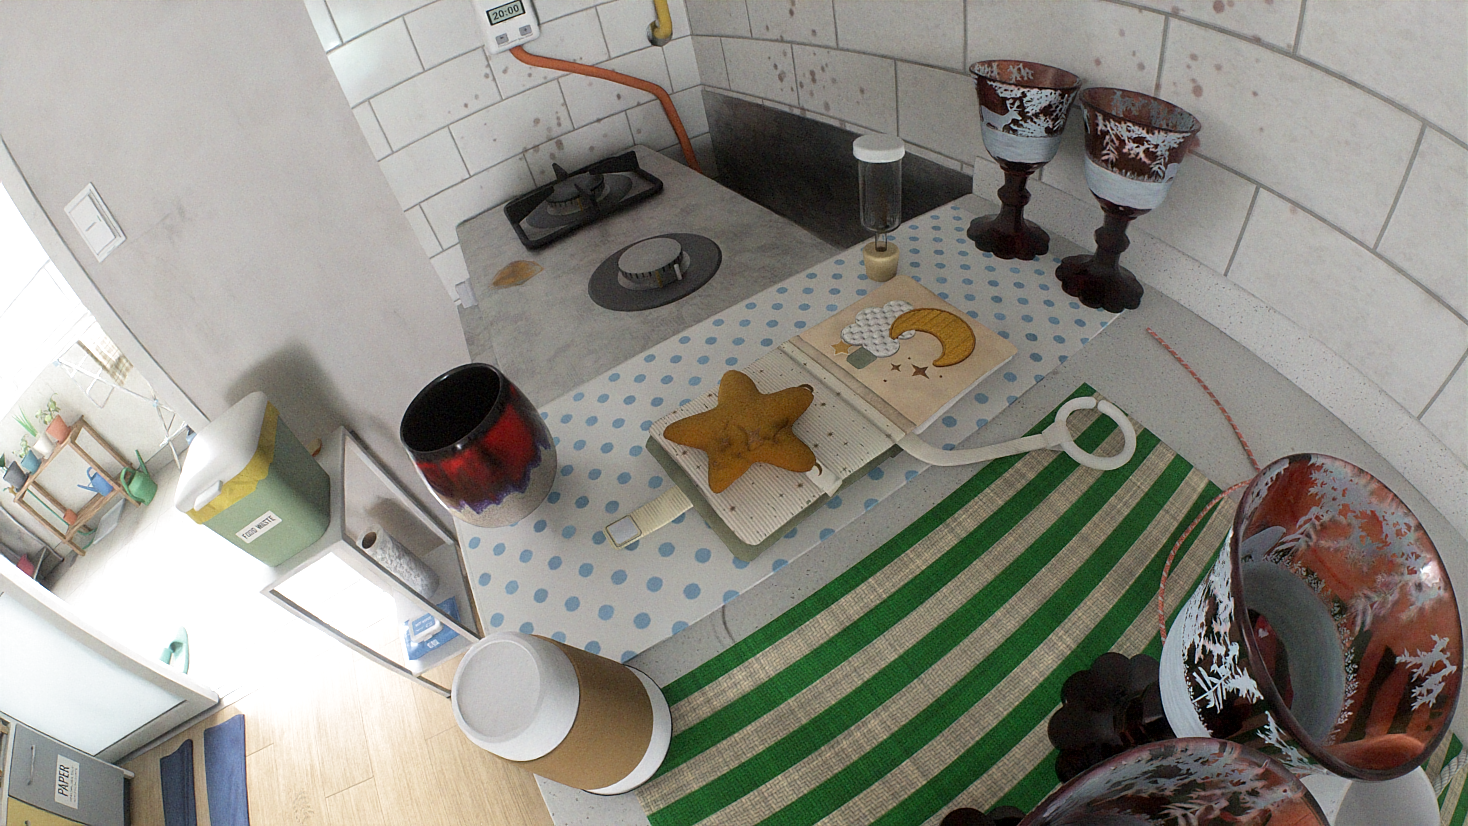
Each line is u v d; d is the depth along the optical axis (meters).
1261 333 0.296
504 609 0.295
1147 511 0.257
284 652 1.231
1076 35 0.318
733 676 0.251
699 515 0.317
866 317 0.379
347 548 0.728
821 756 0.217
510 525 0.336
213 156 0.539
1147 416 0.300
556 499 0.344
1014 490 0.288
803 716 0.231
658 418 0.377
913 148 0.568
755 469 0.310
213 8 0.412
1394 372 0.196
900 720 0.220
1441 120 0.102
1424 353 0.169
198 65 0.447
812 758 0.217
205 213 0.576
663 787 0.218
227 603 1.388
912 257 0.453
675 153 0.975
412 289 0.871
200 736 1.035
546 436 0.322
